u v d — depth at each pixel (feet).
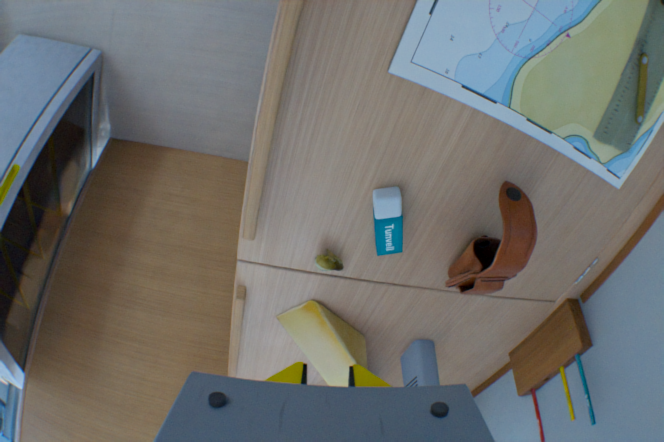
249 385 0.375
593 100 0.800
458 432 0.316
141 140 3.837
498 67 0.752
